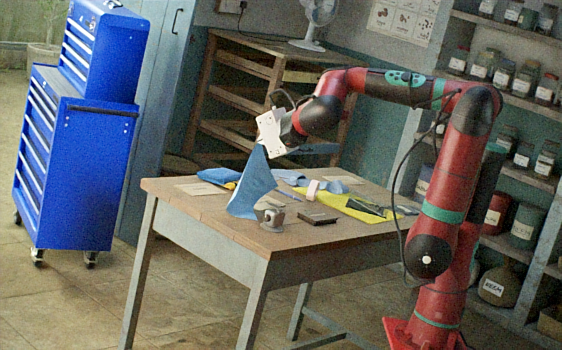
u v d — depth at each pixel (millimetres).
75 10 3556
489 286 4185
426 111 4413
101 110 3234
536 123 4283
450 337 2302
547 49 4217
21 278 3367
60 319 3123
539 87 3973
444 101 2164
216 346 3235
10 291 3232
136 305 2661
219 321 3458
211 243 2413
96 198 3435
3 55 7059
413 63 4758
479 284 4305
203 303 3585
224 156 4762
